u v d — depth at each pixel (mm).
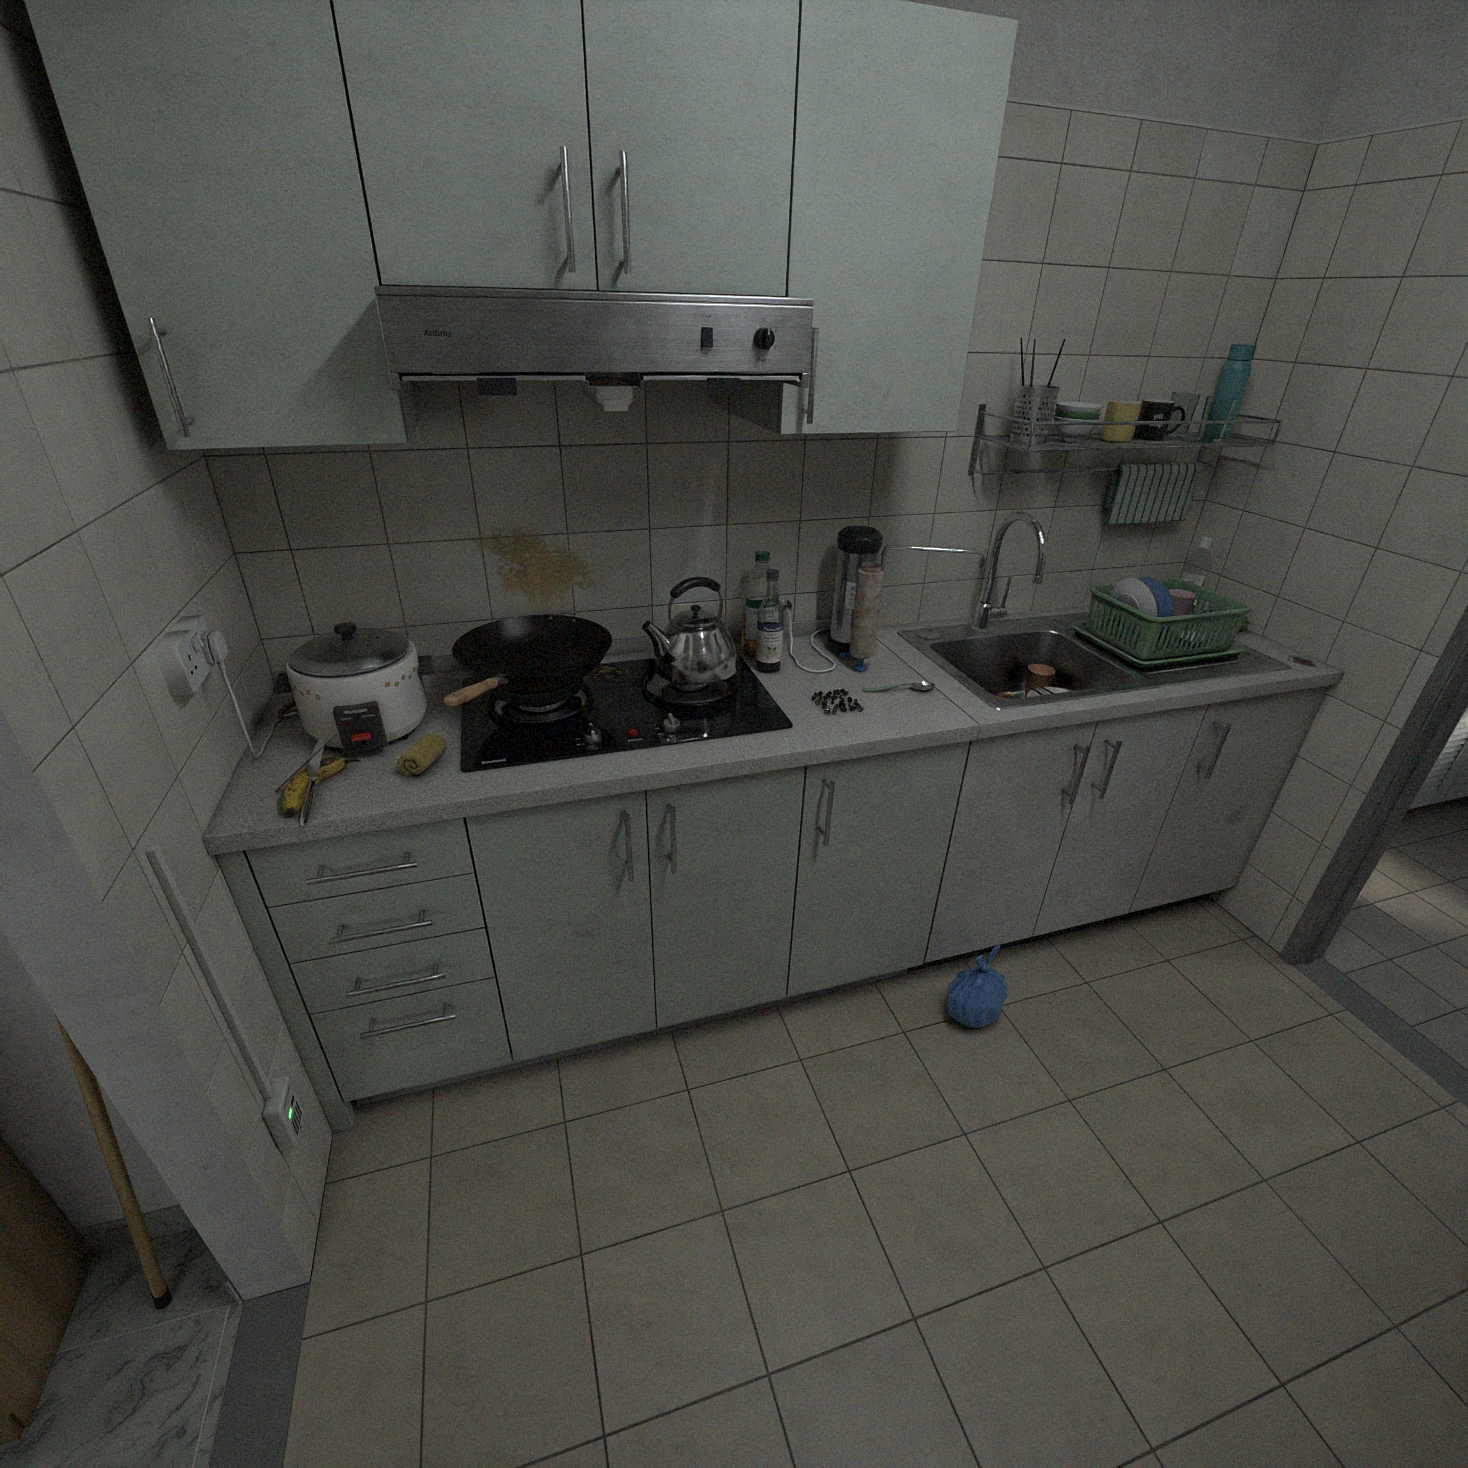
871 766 1655
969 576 2187
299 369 1207
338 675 1408
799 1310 1429
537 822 1463
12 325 911
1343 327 1872
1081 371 1976
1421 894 2524
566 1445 1246
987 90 1307
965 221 1404
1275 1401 1315
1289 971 2210
